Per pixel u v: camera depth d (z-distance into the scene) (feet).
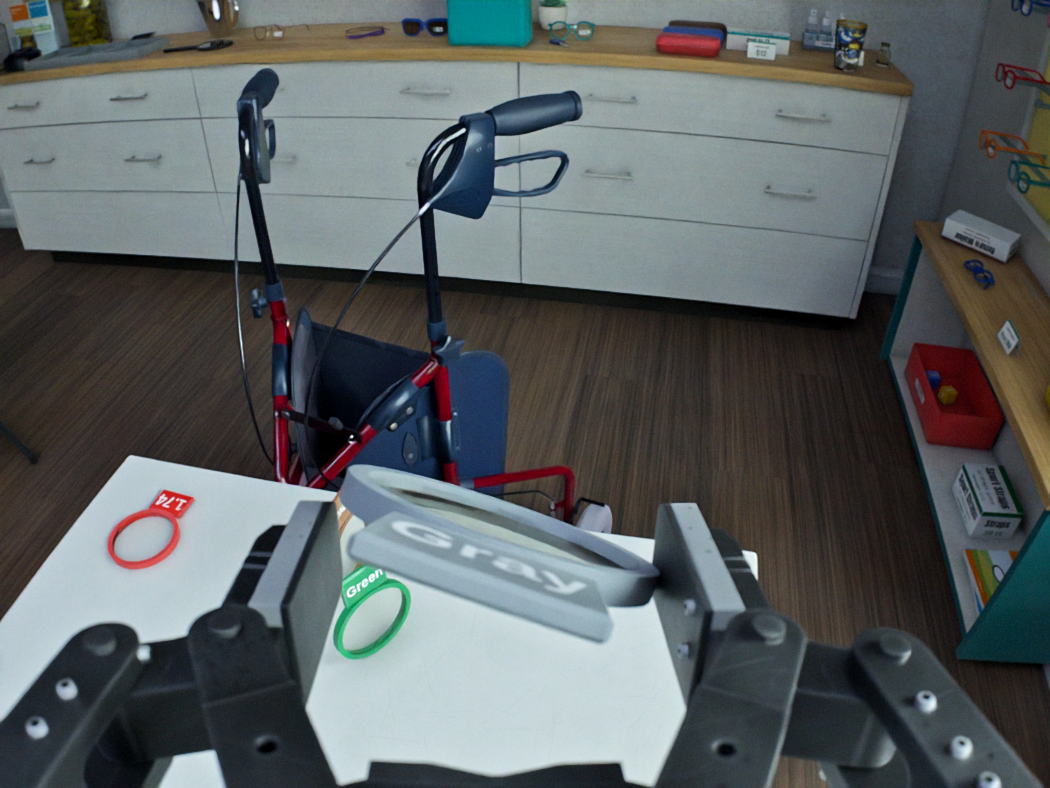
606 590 0.407
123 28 7.779
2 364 7.046
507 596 0.306
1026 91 5.191
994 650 3.940
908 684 0.307
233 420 6.281
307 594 0.402
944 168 6.931
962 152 6.610
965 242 5.318
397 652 1.726
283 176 7.209
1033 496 4.662
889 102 5.596
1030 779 0.246
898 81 5.456
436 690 1.644
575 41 6.241
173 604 1.823
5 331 7.575
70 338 7.406
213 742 0.253
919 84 6.508
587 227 6.898
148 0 7.520
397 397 3.294
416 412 3.515
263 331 7.405
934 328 6.226
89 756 0.326
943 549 4.703
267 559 0.426
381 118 6.642
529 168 6.659
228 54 6.444
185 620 1.784
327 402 4.430
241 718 0.266
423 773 0.273
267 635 0.338
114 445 6.021
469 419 3.748
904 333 6.326
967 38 6.122
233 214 7.605
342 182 7.124
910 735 0.279
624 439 6.030
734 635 0.345
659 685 1.644
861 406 6.311
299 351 3.715
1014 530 4.629
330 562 0.462
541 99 2.907
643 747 1.522
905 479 5.571
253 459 5.884
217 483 2.186
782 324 7.356
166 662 0.336
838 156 5.974
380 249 7.508
